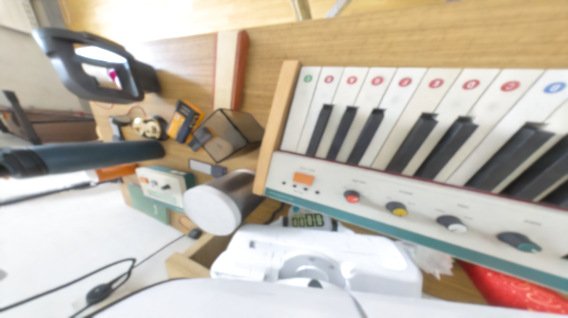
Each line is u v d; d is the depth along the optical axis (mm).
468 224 141
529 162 123
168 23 1047
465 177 142
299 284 98
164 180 353
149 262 424
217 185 211
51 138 1387
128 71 277
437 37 148
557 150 113
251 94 244
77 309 294
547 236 123
